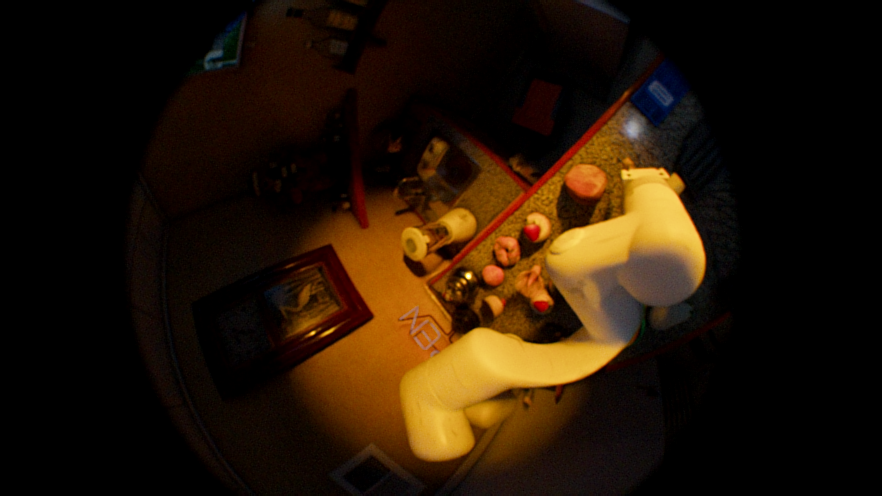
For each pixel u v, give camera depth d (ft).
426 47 1.753
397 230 3.247
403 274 2.815
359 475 1.026
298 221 2.329
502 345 0.579
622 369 1.758
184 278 0.938
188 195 1.036
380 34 1.254
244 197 1.933
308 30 0.724
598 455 0.831
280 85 1.146
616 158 0.801
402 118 2.976
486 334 0.617
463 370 0.532
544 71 1.780
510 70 2.865
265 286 1.536
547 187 1.281
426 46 1.734
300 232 2.267
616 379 1.685
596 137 0.842
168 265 0.782
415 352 2.228
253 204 1.992
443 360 0.616
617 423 1.054
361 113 2.406
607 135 0.774
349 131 2.178
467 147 2.457
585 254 0.384
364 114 2.460
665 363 2.144
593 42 0.752
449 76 2.549
